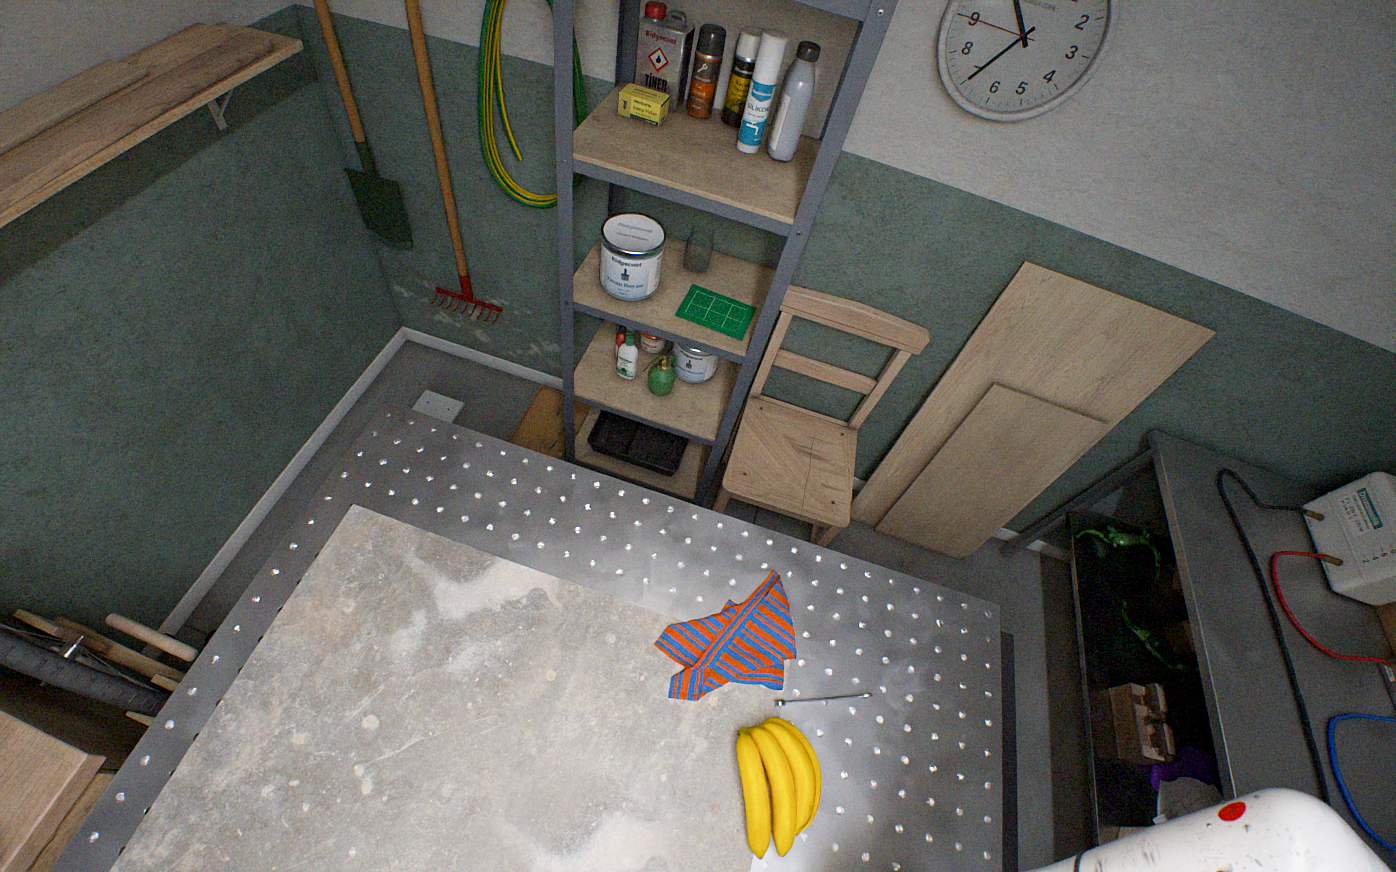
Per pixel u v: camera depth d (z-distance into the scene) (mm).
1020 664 1937
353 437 2059
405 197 1737
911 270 1432
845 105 854
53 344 1065
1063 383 1501
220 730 770
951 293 1447
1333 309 1153
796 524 2125
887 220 1346
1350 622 1276
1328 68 856
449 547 974
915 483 1911
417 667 860
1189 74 932
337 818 737
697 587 1001
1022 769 1739
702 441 1698
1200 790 1361
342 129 1592
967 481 1837
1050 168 1136
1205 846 363
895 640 997
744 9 1080
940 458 1800
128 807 703
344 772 768
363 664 850
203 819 710
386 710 820
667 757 842
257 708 793
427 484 1035
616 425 2107
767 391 1964
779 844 753
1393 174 932
